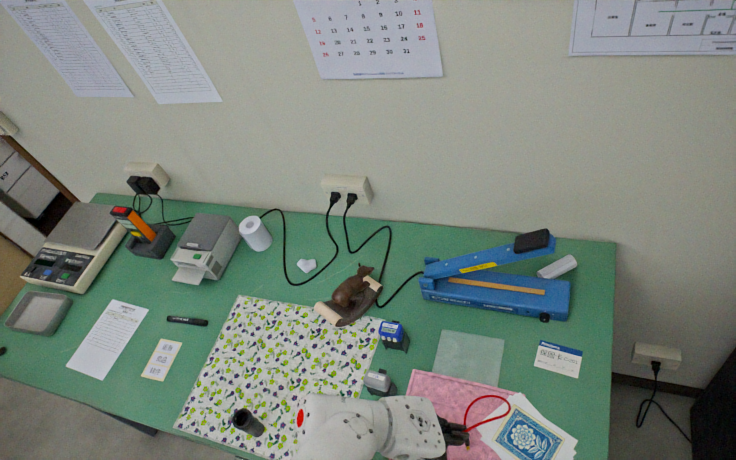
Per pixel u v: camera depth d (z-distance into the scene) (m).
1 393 2.435
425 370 1.080
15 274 2.682
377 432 0.753
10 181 2.928
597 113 0.904
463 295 1.111
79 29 1.149
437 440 0.799
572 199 1.100
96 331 1.389
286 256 1.380
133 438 2.105
